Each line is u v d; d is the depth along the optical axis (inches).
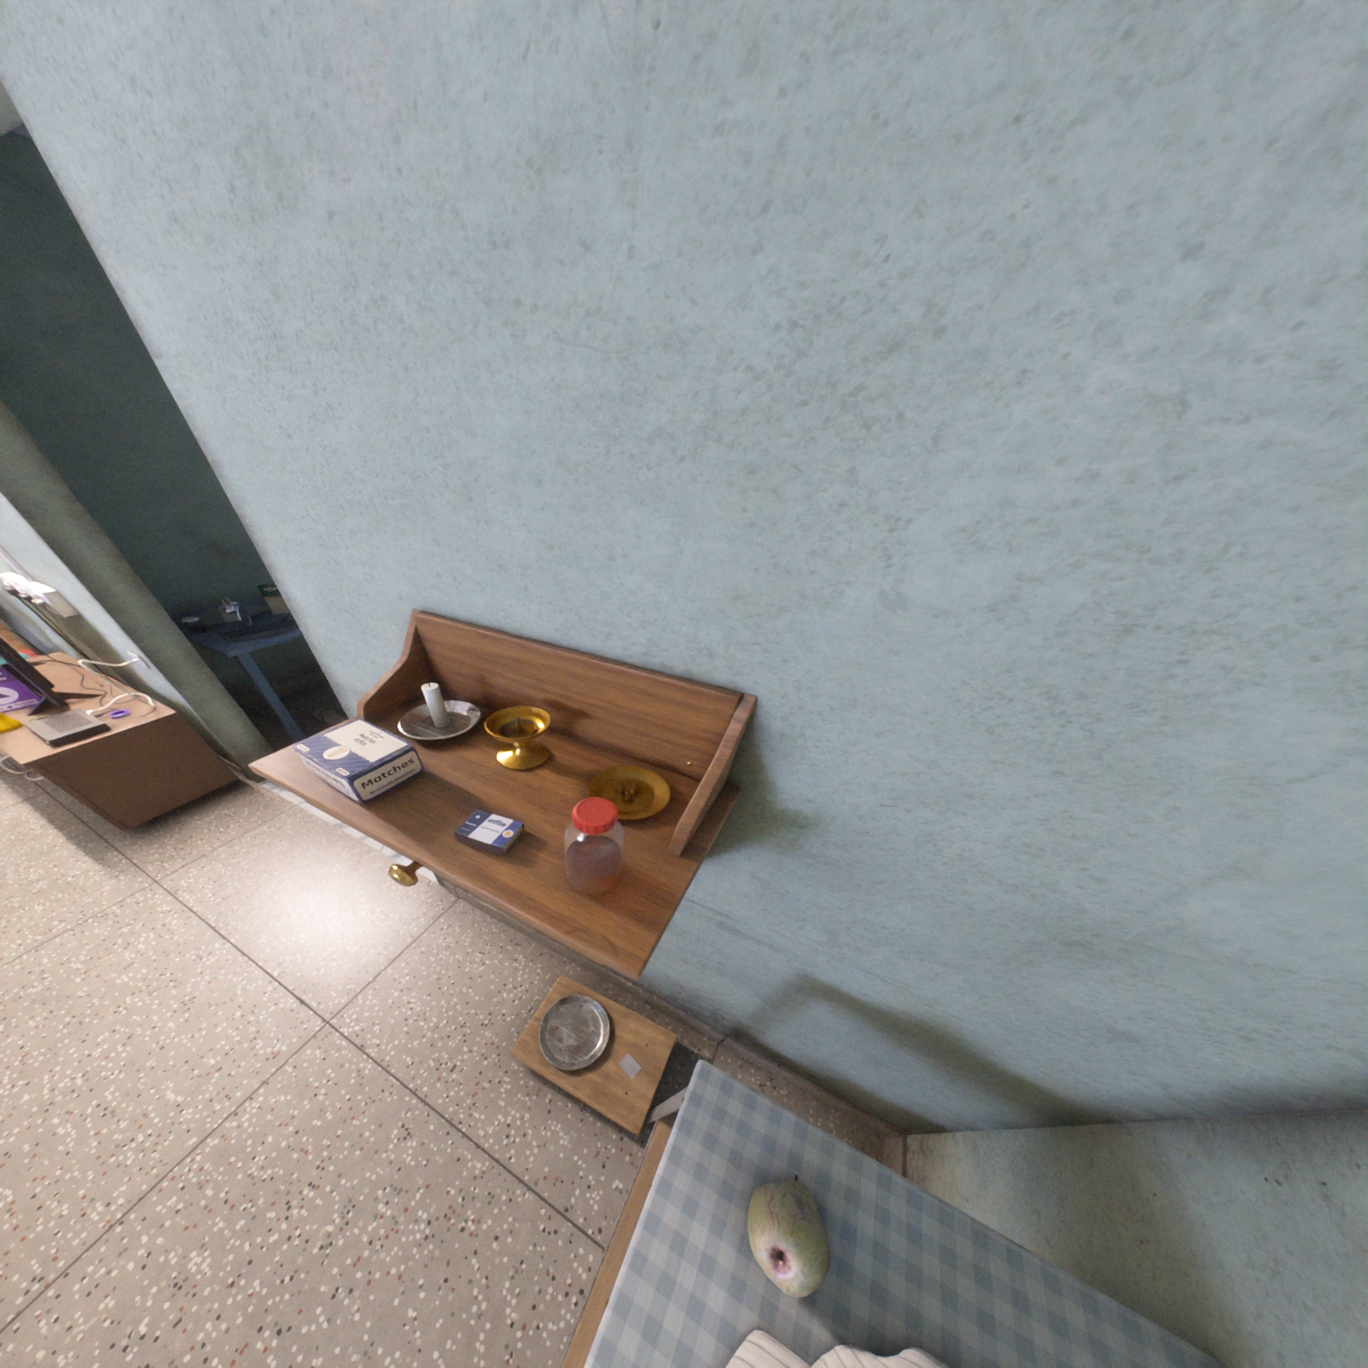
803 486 11.47
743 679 16.10
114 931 51.90
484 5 8.87
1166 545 9.17
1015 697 12.30
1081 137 6.87
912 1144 35.97
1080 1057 20.57
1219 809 11.70
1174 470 8.50
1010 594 10.90
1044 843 14.67
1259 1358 15.00
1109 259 7.42
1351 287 6.64
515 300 11.87
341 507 20.50
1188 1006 16.05
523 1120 39.09
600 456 13.41
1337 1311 14.01
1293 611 8.94
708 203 9.13
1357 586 8.37
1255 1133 17.59
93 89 13.57
